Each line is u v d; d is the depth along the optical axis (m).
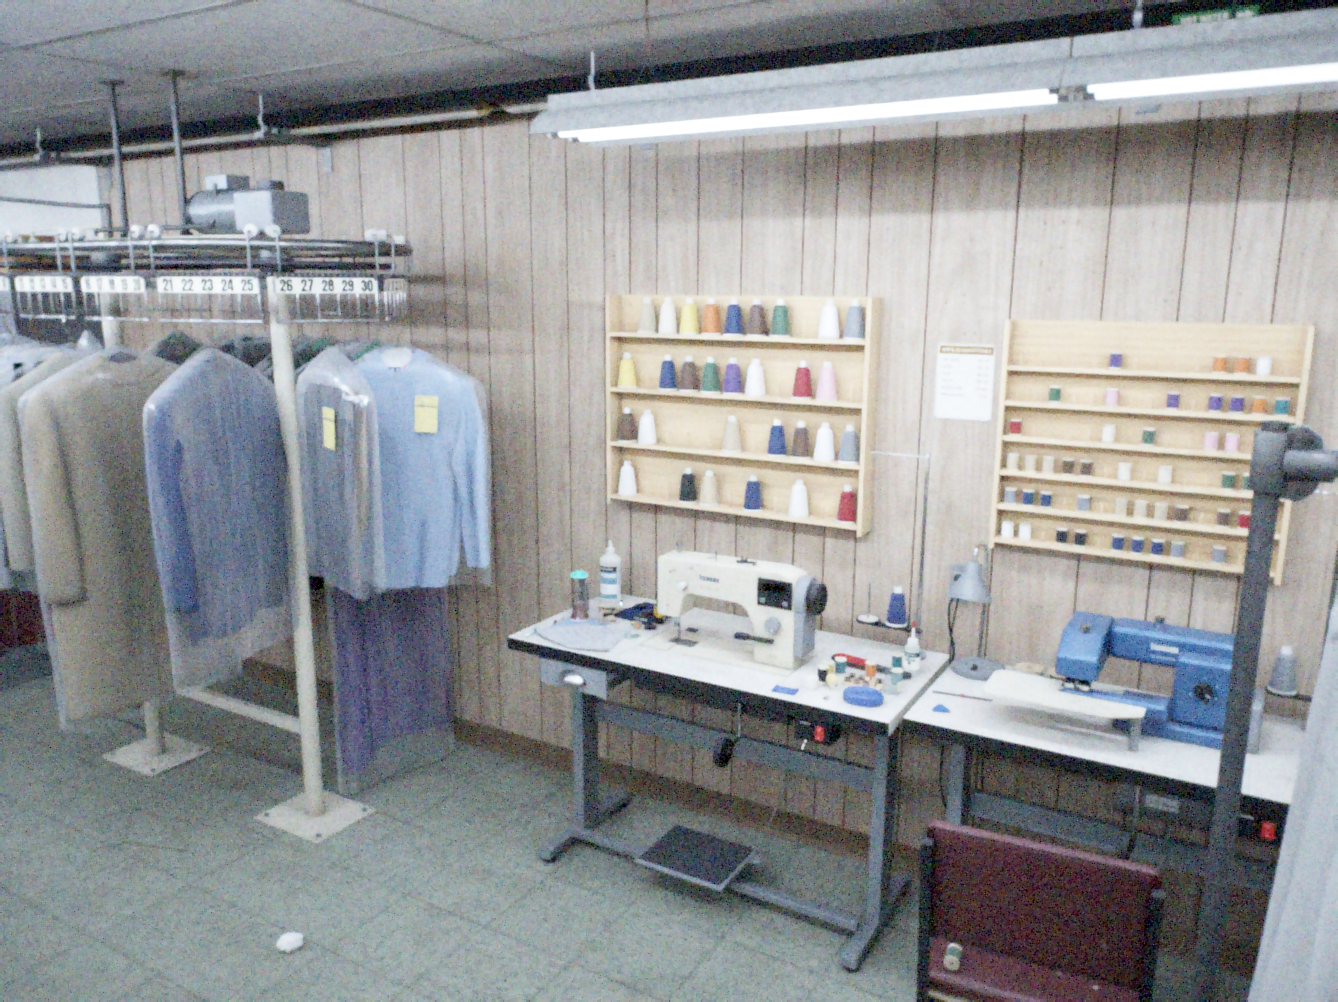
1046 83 1.864
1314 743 1.198
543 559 3.744
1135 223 2.563
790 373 3.100
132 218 4.636
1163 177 2.514
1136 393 2.618
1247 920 2.714
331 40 2.837
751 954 2.820
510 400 3.693
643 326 3.260
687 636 3.116
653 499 3.357
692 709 3.518
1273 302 2.443
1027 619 2.874
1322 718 1.186
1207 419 2.546
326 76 3.321
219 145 4.254
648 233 3.282
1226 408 2.520
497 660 3.951
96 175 4.712
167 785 3.753
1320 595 2.498
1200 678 2.382
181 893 3.090
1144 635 2.477
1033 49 1.931
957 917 1.963
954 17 2.556
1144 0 2.403
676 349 3.289
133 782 3.775
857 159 2.894
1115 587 2.738
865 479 2.974
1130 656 2.502
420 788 3.739
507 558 3.833
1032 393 2.749
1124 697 2.413
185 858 3.278
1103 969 1.868
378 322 3.962
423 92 3.598
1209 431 2.548
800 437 3.055
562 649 3.004
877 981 2.714
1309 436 1.112
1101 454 2.687
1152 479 2.634
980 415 2.839
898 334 2.921
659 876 3.190
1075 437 2.713
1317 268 2.386
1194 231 2.500
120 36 2.804
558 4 2.464
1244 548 2.554
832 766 2.946
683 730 3.196
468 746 4.080
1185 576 2.645
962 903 1.948
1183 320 2.546
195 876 3.179
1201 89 1.880
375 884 3.140
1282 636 2.555
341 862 3.259
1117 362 2.596
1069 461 2.698
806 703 2.620
